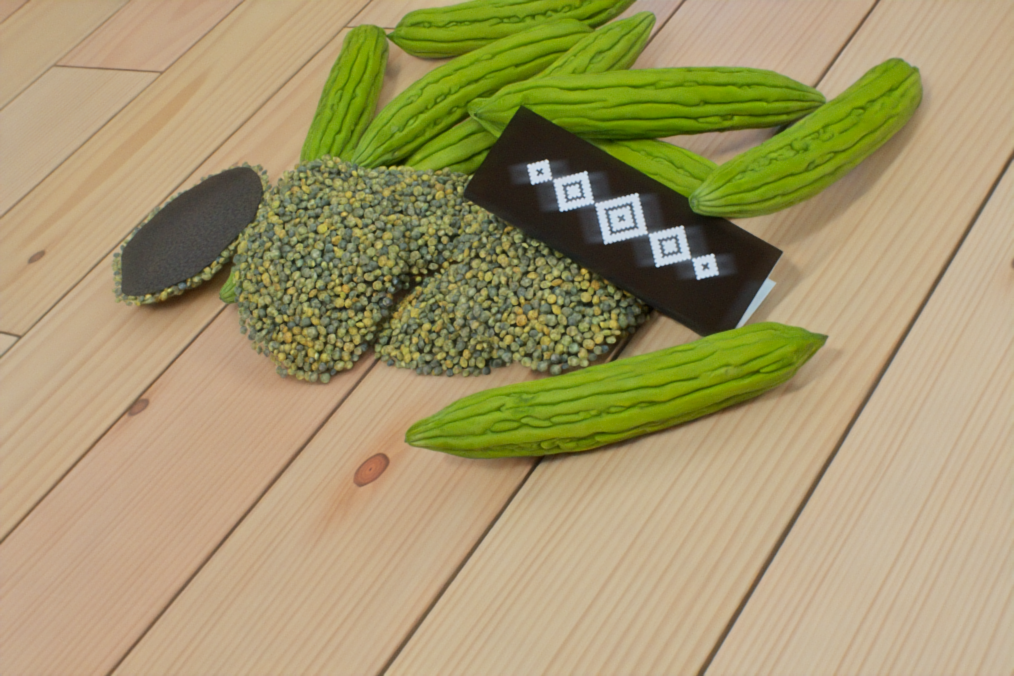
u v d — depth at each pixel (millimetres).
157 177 1132
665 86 883
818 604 660
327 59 1184
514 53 1010
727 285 794
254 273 913
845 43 974
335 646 732
